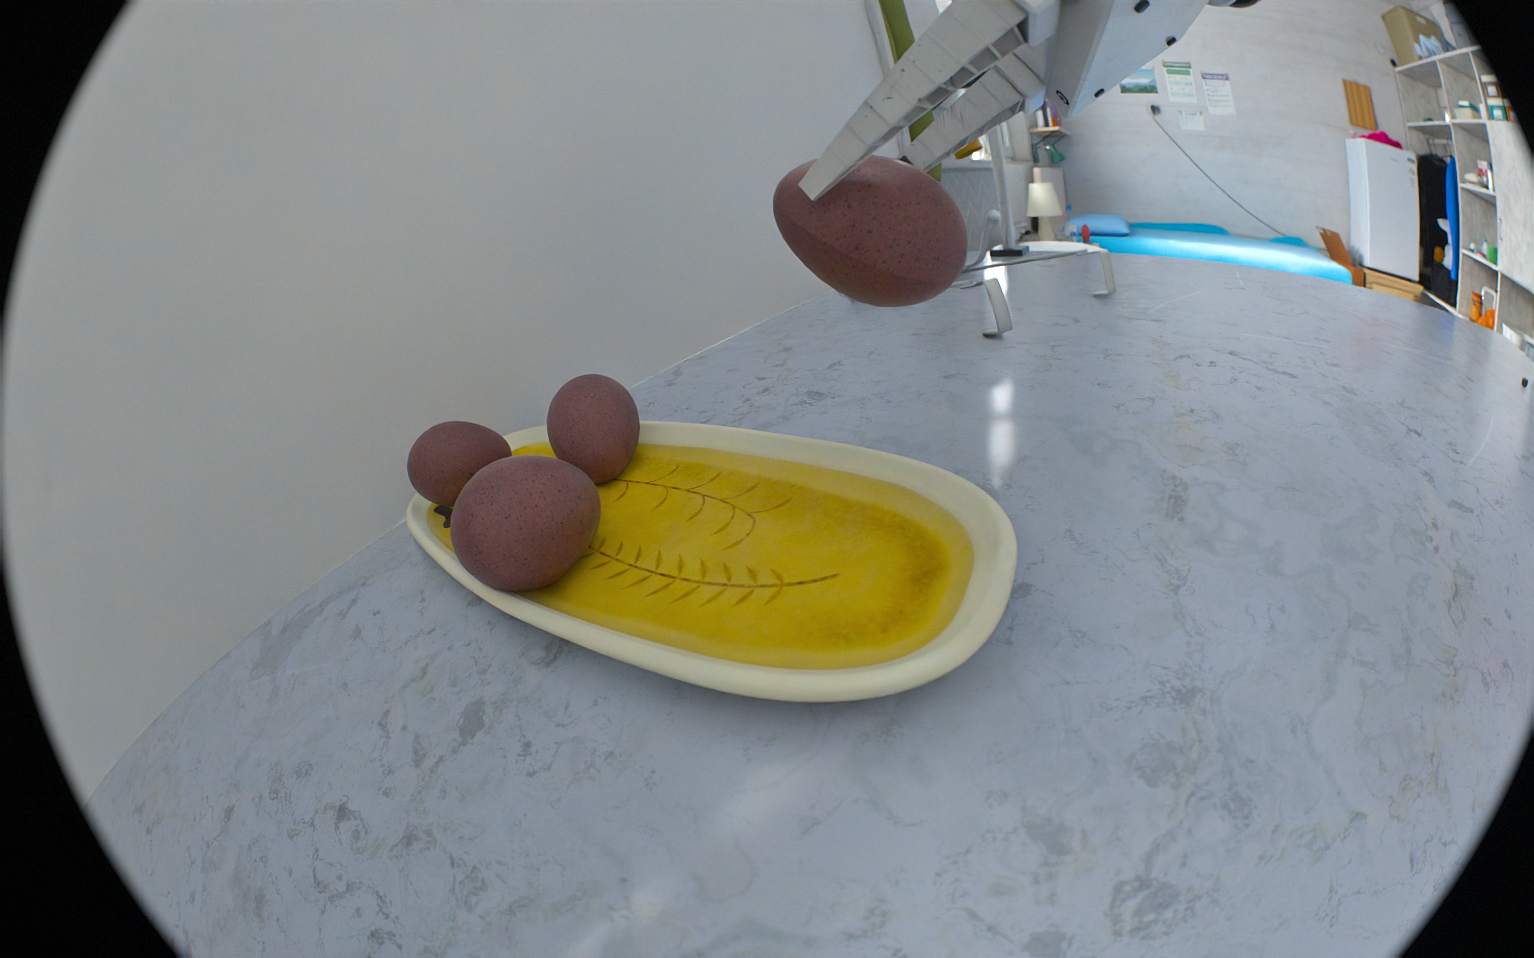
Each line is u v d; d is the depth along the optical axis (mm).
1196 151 2126
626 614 178
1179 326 350
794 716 139
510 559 169
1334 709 68
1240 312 357
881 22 693
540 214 376
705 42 459
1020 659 137
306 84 174
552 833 107
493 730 144
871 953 70
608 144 409
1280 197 1835
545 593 197
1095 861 74
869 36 699
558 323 412
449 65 266
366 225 259
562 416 264
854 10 655
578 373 437
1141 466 203
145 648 107
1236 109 1754
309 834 84
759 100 543
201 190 131
